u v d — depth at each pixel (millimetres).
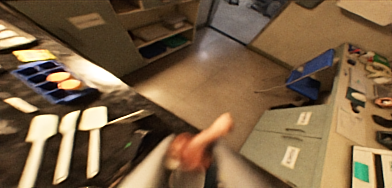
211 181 310
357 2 915
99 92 369
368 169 481
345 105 753
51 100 303
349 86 871
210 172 319
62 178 258
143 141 278
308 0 1141
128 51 977
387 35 1109
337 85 850
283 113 1054
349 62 1063
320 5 1171
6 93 310
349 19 1149
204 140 80
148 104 382
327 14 1199
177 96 1295
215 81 1521
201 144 80
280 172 630
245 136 1226
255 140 1021
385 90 938
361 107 777
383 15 902
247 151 975
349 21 1161
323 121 698
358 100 805
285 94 1674
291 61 1853
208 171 318
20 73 331
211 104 1334
